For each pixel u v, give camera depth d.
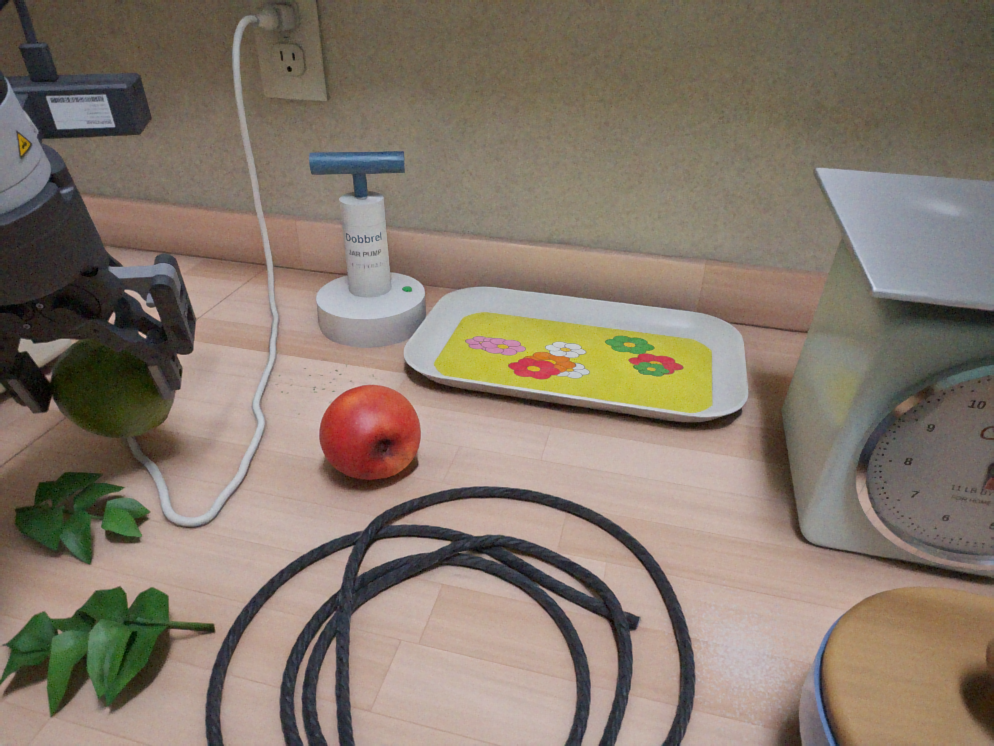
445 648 0.367
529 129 0.645
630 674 0.348
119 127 0.364
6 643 0.349
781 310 0.658
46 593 0.394
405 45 0.633
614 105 0.615
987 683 0.257
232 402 0.556
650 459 0.502
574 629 0.370
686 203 0.645
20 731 0.326
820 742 0.258
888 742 0.240
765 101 0.583
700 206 0.643
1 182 0.294
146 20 0.683
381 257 0.626
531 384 0.578
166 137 0.748
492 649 0.367
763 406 0.560
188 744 0.322
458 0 0.602
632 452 0.508
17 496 0.461
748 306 0.664
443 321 0.661
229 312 0.688
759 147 0.603
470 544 0.411
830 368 0.426
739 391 0.552
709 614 0.387
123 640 0.339
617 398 0.562
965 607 0.289
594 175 0.652
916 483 0.387
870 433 0.370
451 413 0.547
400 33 0.629
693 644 0.371
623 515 0.453
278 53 0.658
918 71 0.545
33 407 0.423
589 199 0.666
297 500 0.461
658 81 0.596
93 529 0.437
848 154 0.588
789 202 0.621
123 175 0.788
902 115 0.563
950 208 0.400
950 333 0.339
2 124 0.286
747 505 0.462
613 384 0.579
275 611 0.386
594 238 0.685
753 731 0.330
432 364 0.602
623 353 0.622
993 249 0.348
